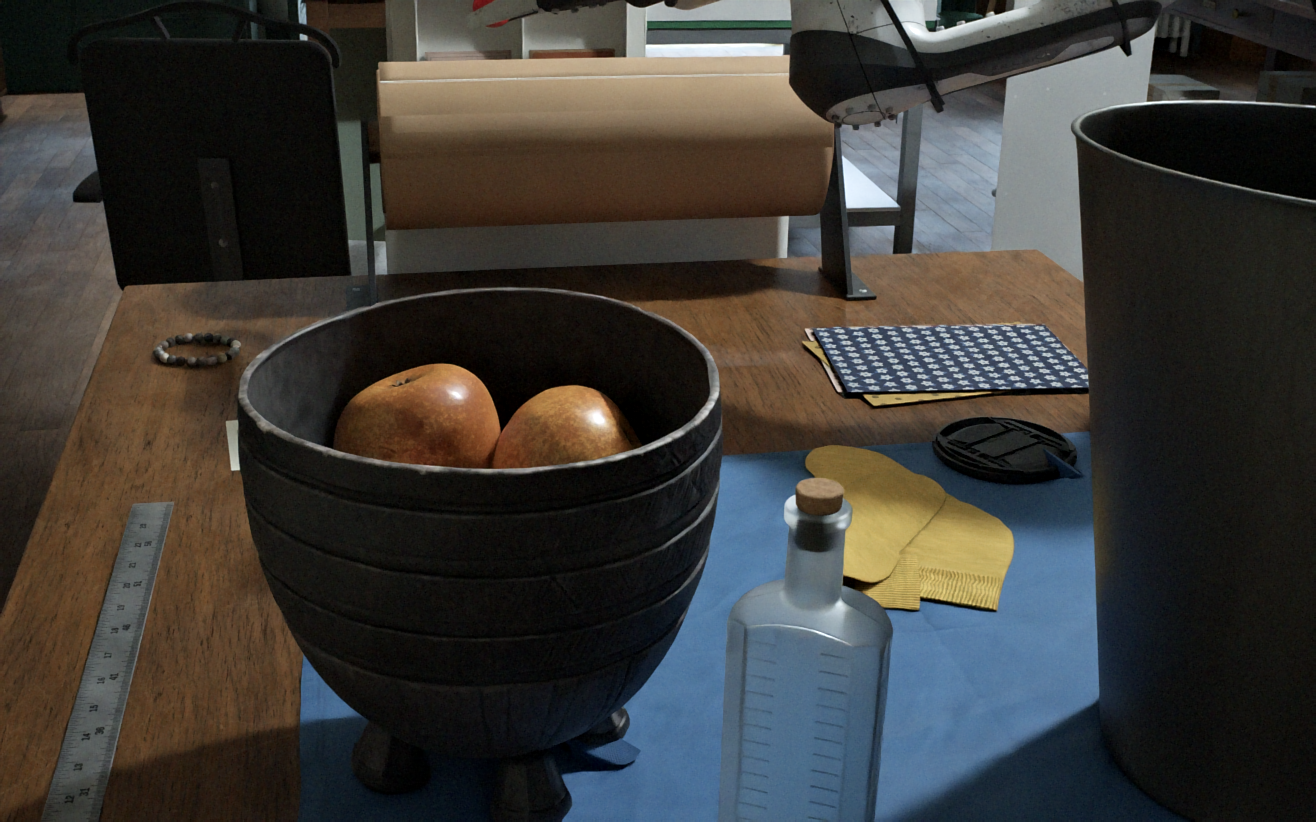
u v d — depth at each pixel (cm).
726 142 134.6
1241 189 58.5
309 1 349.8
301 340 70.7
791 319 133.6
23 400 350.3
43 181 528.7
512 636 60.7
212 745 74.9
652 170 134.3
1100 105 310.5
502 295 75.3
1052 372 121.9
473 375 72.5
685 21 397.3
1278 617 64.1
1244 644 65.4
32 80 668.4
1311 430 60.4
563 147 132.0
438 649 60.7
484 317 75.7
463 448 69.6
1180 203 60.9
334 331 72.3
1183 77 549.6
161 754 74.1
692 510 63.7
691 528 63.9
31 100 652.0
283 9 731.8
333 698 78.8
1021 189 321.2
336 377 73.2
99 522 96.3
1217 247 60.2
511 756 68.2
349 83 394.8
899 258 150.5
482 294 75.3
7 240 464.4
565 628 61.3
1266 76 523.9
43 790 71.2
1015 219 323.9
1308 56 424.4
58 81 670.7
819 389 119.0
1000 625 86.8
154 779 72.3
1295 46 430.2
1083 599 89.7
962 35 107.6
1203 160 74.7
